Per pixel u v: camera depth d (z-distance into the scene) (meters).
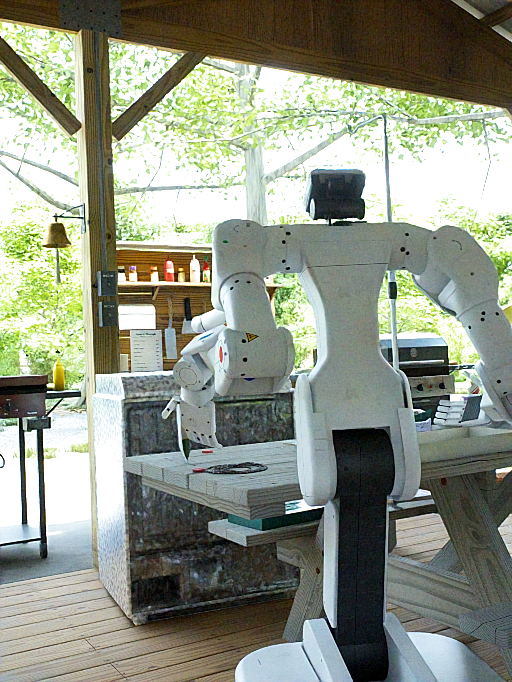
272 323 1.373
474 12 5.255
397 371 1.603
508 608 1.701
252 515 1.623
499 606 1.717
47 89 3.754
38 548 4.319
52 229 3.718
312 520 2.685
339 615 1.568
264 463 1.936
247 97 13.462
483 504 1.958
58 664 2.628
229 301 1.395
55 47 10.595
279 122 10.310
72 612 3.175
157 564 3.022
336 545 1.539
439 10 5.074
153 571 3.014
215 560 3.093
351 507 1.520
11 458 8.703
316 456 1.472
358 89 10.780
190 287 5.120
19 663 2.652
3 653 2.751
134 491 2.992
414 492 1.515
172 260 5.092
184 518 3.063
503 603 1.736
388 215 1.777
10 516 5.299
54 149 9.920
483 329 1.557
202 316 4.682
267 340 1.342
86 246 3.811
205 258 5.119
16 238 28.998
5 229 28.479
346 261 1.565
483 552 1.929
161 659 2.634
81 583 3.591
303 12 4.578
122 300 4.907
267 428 3.213
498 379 1.569
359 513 1.525
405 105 10.768
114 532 3.149
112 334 3.811
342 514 1.521
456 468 1.848
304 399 1.514
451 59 5.165
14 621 3.094
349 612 1.570
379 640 1.595
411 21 5.001
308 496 1.508
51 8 3.780
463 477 1.984
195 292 5.165
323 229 1.578
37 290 30.914
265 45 4.388
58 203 17.906
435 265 1.578
